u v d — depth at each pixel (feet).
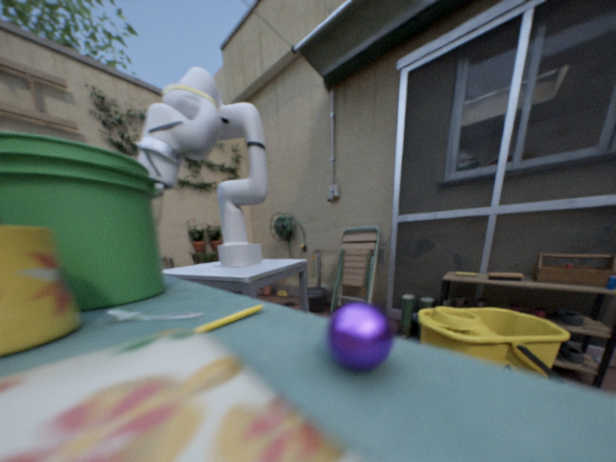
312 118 7.207
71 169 0.765
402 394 0.355
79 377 0.299
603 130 3.508
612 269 3.357
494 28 4.055
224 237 2.298
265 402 0.310
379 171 6.137
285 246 9.434
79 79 5.820
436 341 2.921
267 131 8.695
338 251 7.643
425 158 5.343
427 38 4.840
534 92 3.893
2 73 4.933
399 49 5.225
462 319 2.742
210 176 8.823
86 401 0.268
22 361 0.506
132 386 0.296
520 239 4.533
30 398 0.263
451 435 0.280
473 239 4.916
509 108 4.110
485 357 2.619
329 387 0.379
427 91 5.039
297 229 8.740
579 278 3.518
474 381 0.380
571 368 3.598
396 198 5.788
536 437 0.273
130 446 0.234
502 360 2.624
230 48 8.562
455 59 4.487
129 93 6.620
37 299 0.562
